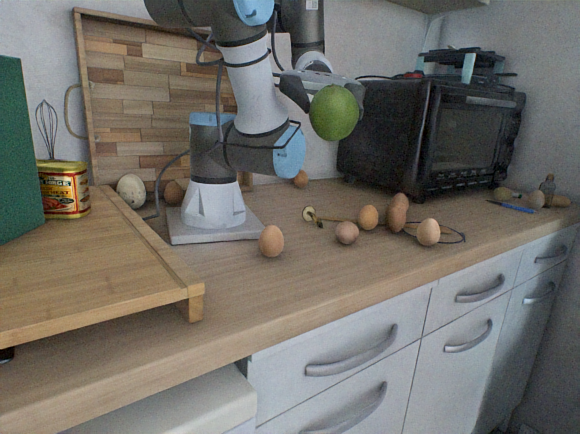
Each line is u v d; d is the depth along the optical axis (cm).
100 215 59.6
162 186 90.8
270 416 50.3
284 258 60.5
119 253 46.2
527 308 106.2
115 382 33.3
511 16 122.1
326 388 56.6
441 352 78.6
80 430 35.5
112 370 33.9
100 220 57.3
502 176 124.5
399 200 87.1
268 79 53.1
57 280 38.8
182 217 69.4
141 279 40.2
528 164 123.7
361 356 54.4
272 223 77.3
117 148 82.9
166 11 48.5
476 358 92.7
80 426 35.9
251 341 42.0
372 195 107.6
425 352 73.9
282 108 57.9
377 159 107.9
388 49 128.9
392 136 102.5
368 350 55.7
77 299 35.6
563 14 110.8
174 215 73.1
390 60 131.0
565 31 110.9
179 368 37.1
